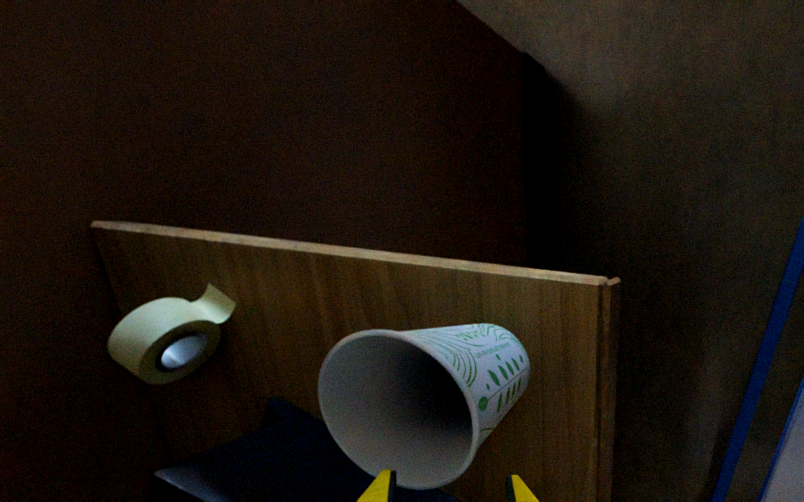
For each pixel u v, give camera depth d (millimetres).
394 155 636
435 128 709
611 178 1088
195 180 412
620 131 1050
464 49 751
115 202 362
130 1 354
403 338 242
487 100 833
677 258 1141
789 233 1096
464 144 785
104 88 347
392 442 296
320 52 510
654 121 1036
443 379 348
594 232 1136
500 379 297
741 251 1121
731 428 1296
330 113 532
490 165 872
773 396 1250
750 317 1178
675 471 1364
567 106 1041
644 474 1378
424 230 716
